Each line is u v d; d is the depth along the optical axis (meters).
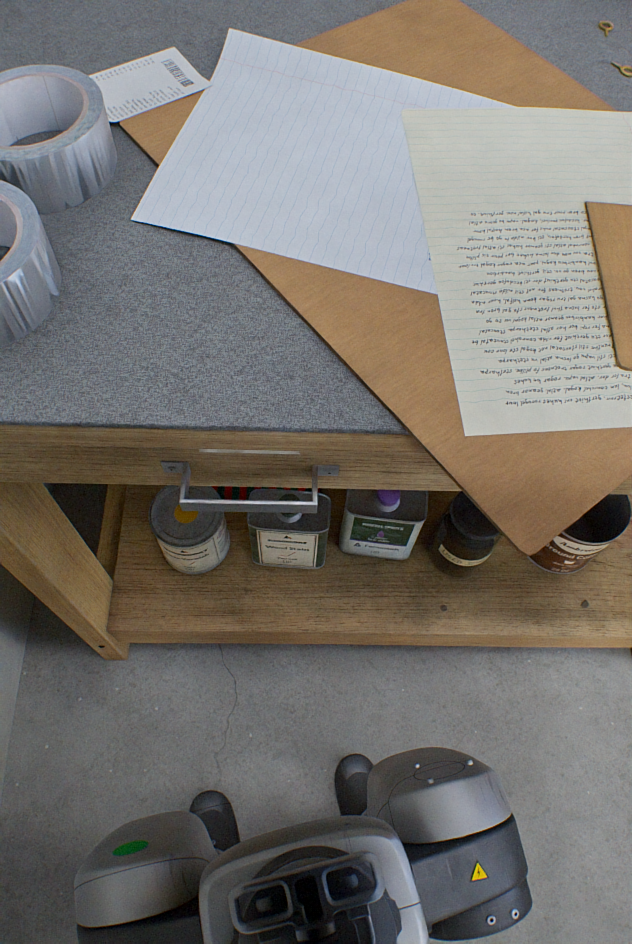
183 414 0.431
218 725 1.183
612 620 1.120
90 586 0.988
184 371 0.445
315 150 0.534
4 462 0.529
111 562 1.142
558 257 0.496
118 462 0.529
